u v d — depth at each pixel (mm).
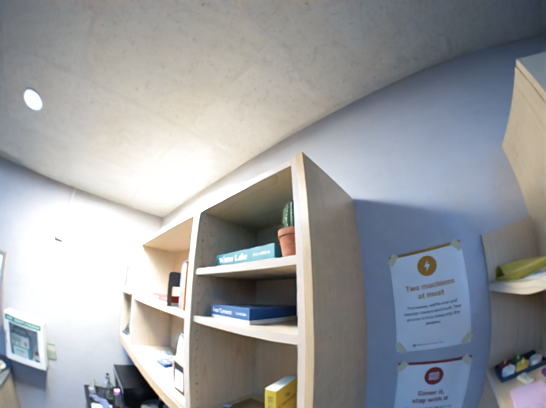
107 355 1214
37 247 1033
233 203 677
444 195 458
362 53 570
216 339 633
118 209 1725
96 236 1499
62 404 609
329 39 541
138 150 1067
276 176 526
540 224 186
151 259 1339
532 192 214
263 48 587
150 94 730
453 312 353
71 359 940
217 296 696
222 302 703
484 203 363
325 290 371
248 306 579
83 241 1392
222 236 794
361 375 415
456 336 321
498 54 290
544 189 156
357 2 399
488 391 159
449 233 424
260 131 981
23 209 973
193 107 826
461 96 445
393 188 579
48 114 662
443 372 301
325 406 274
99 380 1043
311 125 921
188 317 599
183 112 847
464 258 376
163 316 1268
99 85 625
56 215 1236
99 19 363
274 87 744
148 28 464
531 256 212
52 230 1181
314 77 692
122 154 1084
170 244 1253
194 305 620
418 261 467
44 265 1051
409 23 413
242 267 508
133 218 1826
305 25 502
